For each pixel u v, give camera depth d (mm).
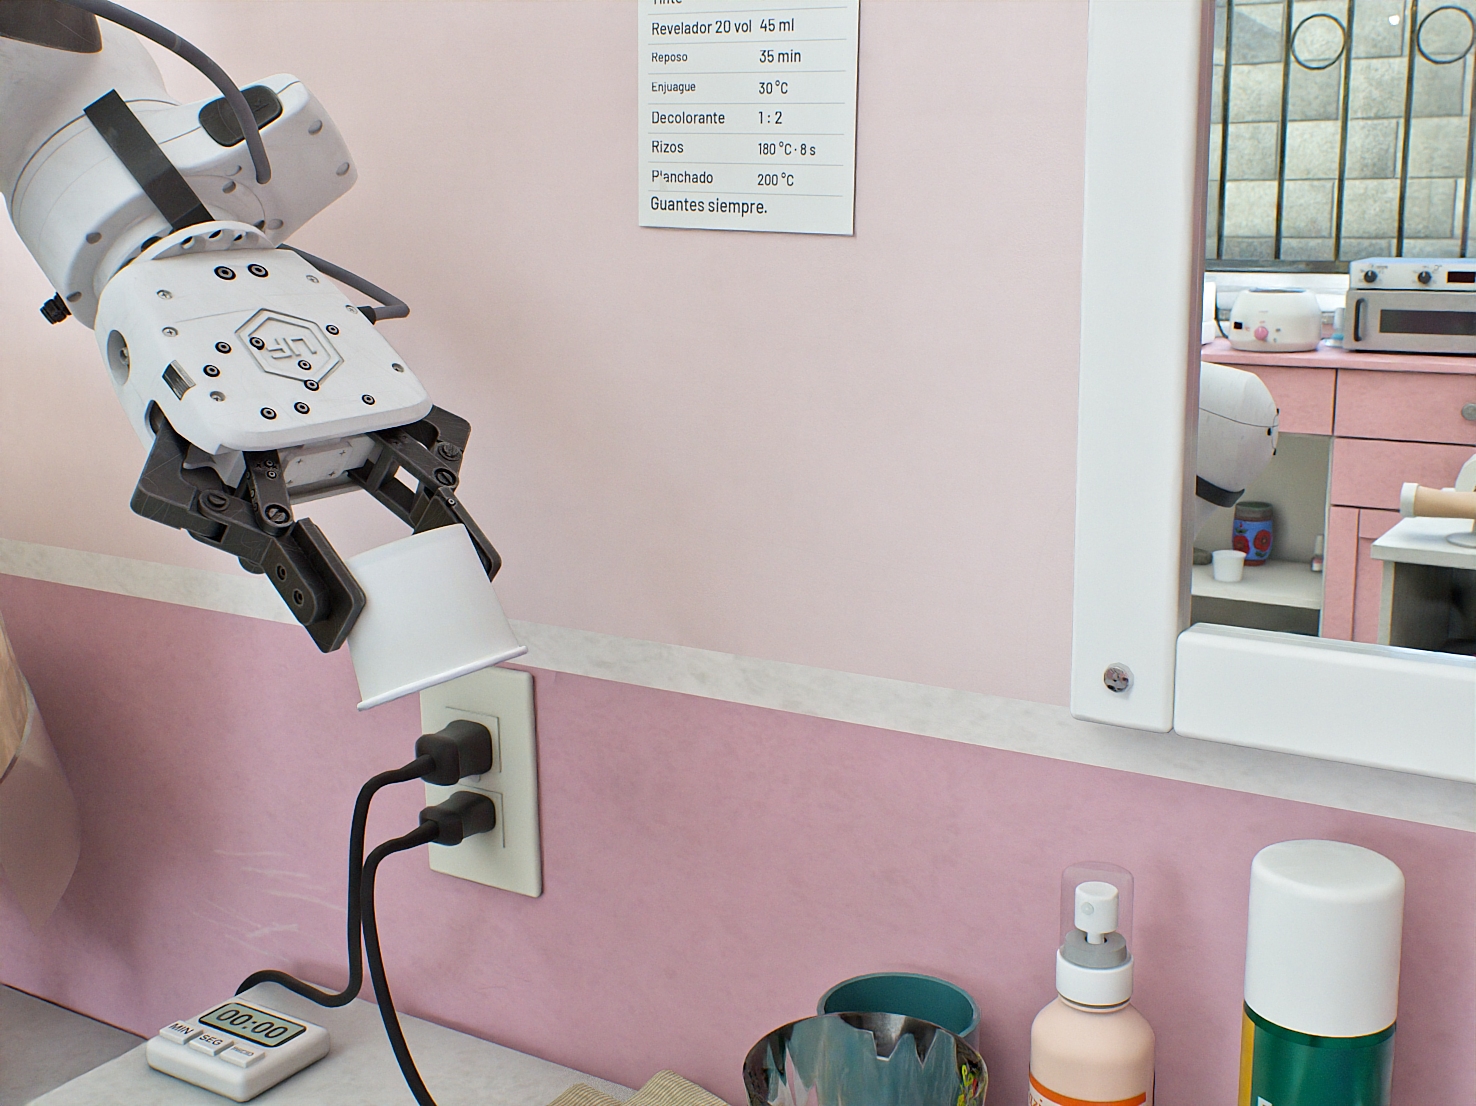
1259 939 575
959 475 684
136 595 978
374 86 811
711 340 735
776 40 690
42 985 1104
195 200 673
